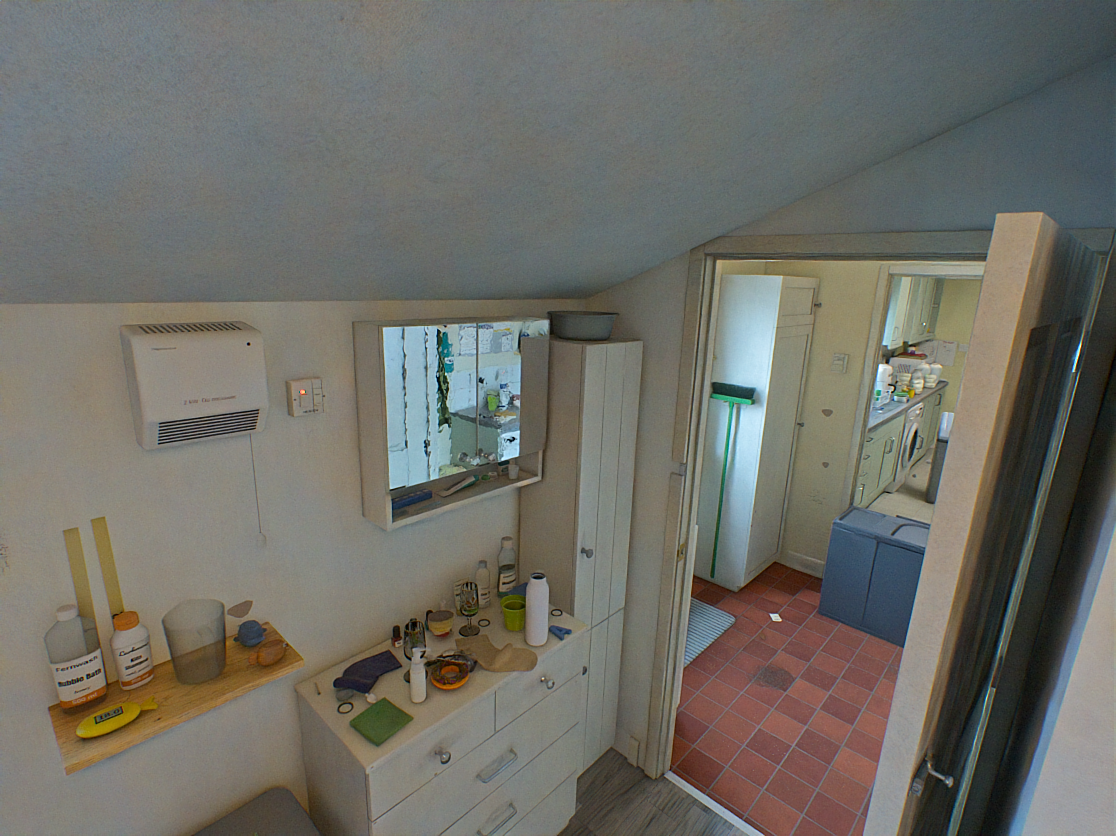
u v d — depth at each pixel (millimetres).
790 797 2231
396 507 1646
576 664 1869
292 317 1377
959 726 1076
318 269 1213
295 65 623
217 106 655
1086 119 1171
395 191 960
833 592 3410
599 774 2309
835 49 861
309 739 1558
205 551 1334
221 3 524
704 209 1455
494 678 1602
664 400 1986
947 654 735
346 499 1578
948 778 747
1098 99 1155
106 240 882
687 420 1919
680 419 1936
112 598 1214
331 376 1478
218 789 1469
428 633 1793
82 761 1045
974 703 1263
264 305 1325
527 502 2050
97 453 1147
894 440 5259
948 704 908
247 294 1252
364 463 1567
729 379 3500
